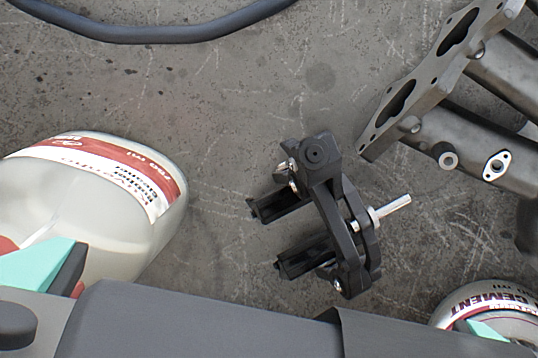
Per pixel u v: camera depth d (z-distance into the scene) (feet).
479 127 1.839
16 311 0.281
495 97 1.961
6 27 2.037
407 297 1.978
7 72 2.038
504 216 1.962
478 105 1.964
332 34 1.985
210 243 2.008
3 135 2.040
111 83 2.021
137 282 2.020
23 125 2.036
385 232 1.980
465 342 0.225
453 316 1.817
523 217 1.819
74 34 2.026
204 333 0.210
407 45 1.974
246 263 2.002
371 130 1.891
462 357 0.216
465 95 1.966
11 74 2.037
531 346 1.699
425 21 1.971
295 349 0.212
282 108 1.994
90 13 2.023
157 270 2.017
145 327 0.208
